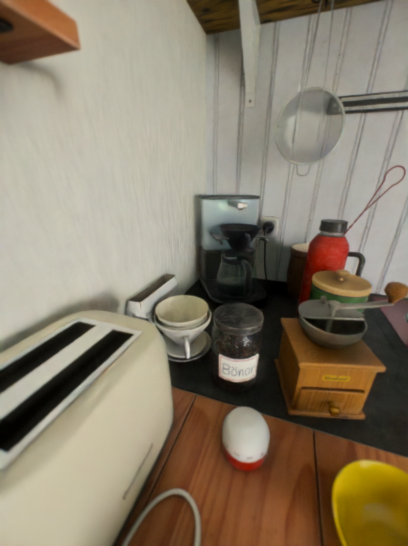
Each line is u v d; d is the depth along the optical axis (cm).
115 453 21.3
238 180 81.0
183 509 26.9
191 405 39.8
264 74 67.4
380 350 52.9
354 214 73.7
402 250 73.3
